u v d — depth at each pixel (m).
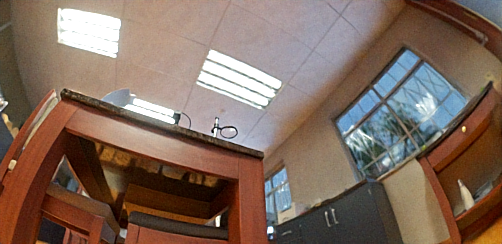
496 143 0.380
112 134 0.446
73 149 0.531
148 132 0.516
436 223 0.782
